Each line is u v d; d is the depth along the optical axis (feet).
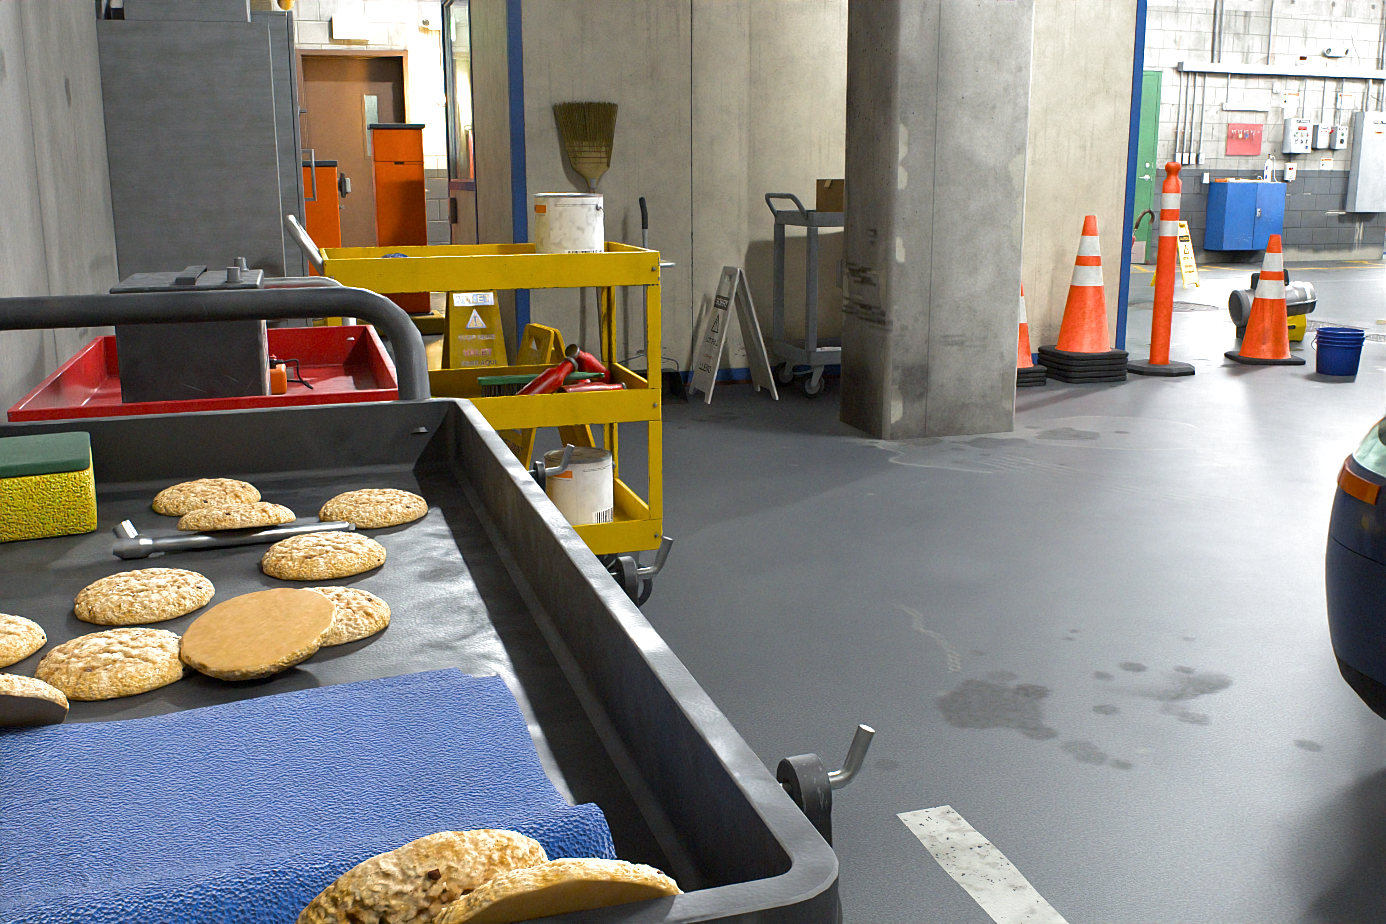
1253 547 11.617
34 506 2.569
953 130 15.721
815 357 19.094
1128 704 8.191
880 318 16.207
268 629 1.911
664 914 0.968
